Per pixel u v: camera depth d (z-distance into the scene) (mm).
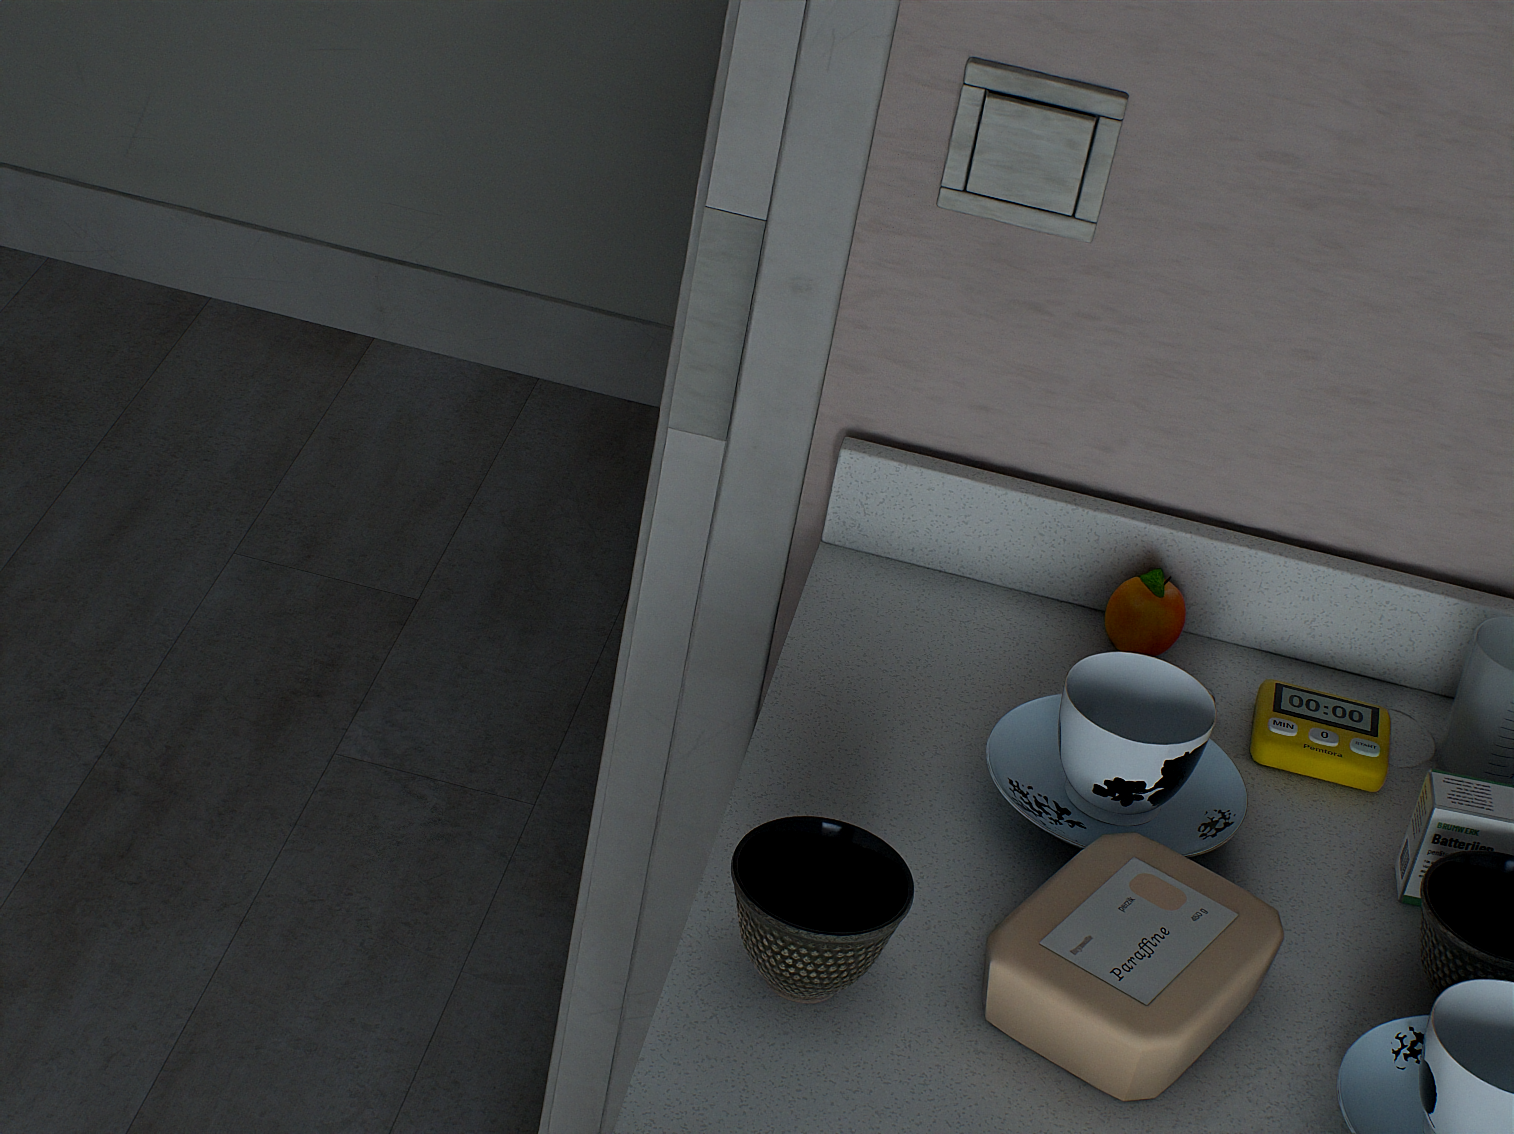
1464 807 1459
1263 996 1417
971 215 1584
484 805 2845
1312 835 1524
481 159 3369
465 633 3061
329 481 3245
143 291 3503
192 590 3047
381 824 2799
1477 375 1575
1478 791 1472
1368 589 1619
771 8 1547
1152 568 1638
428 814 2821
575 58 3284
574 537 3232
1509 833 1461
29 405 3273
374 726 2915
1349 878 1500
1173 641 1615
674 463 1697
